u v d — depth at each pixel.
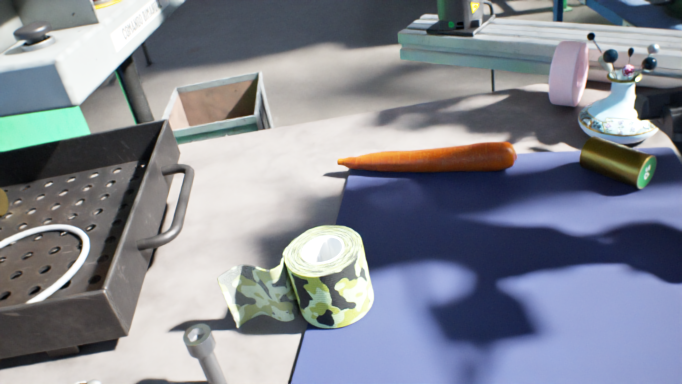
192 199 0.589
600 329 0.366
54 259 0.508
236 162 0.639
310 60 3.169
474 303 0.403
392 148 0.609
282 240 0.506
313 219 0.525
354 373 0.370
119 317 0.406
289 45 3.442
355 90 2.732
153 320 0.447
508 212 0.481
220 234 0.529
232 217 0.549
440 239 0.466
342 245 0.398
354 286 0.390
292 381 0.372
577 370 0.344
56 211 0.579
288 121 2.568
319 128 0.675
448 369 0.360
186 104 2.346
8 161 0.629
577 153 0.538
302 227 0.517
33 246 0.531
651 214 0.449
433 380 0.355
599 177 0.501
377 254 0.464
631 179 0.468
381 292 0.427
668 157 0.509
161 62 3.581
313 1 4.191
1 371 0.427
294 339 0.408
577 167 0.519
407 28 0.804
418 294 0.419
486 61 0.732
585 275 0.407
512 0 3.491
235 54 3.468
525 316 0.385
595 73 0.657
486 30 0.743
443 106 0.671
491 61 0.728
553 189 0.497
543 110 0.625
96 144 0.628
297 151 0.637
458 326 0.388
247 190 0.586
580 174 0.509
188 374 0.396
